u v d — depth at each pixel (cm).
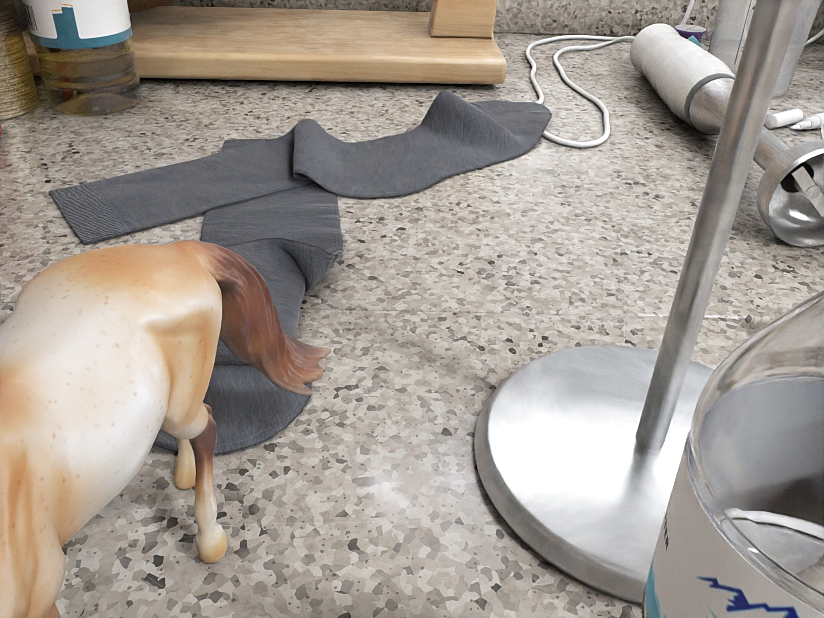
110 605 25.9
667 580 13.8
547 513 28.4
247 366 36.6
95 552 27.7
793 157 46.3
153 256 21.5
